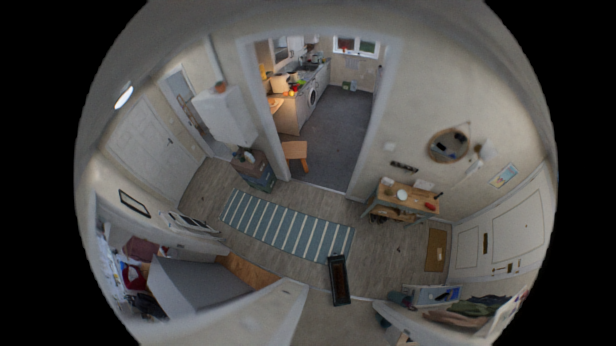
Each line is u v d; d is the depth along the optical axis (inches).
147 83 34.62
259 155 69.92
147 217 28.95
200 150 101.99
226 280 53.01
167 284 22.33
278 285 48.26
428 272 60.50
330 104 136.48
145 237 22.26
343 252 72.56
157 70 31.68
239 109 44.95
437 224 74.97
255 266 69.00
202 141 93.44
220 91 37.10
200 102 39.86
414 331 19.81
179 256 42.79
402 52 19.91
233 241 75.78
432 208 48.97
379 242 73.93
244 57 29.81
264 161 74.60
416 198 53.29
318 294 61.49
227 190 92.98
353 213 83.37
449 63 15.96
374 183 65.79
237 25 20.89
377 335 44.66
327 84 148.04
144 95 36.34
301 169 99.37
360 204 85.89
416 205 51.79
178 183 85.44
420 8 8.41
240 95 42.67
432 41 14.27
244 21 20.00
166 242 31.25
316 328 50.69
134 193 33.48
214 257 68.65
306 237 77.44
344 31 20.00
